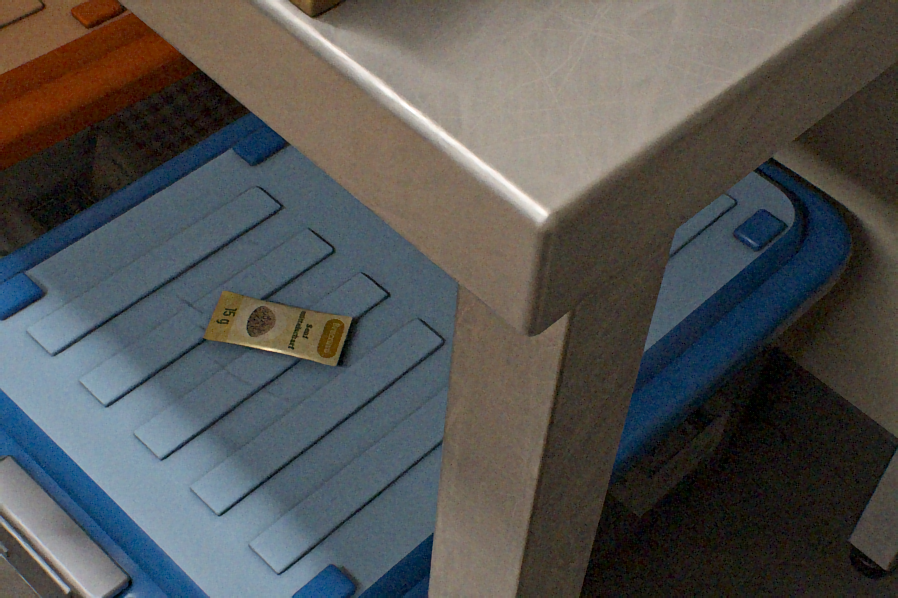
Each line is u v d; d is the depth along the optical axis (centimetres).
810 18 33.0
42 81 107.6
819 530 124.0
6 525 85.1
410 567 84.0
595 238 30.7
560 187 29.3
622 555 121.1
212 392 89.7
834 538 123.6
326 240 98.5
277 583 82.5
